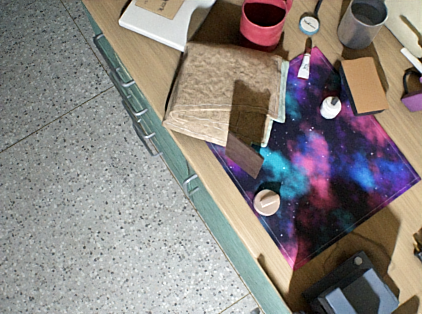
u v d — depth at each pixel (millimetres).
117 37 835
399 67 823
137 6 835
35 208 1621
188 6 835
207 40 834
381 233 730
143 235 1597
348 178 756
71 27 1850
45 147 1691
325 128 783
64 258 1569
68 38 1833
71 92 1760
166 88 804
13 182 1649
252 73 742
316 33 842
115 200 1633
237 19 849
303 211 739
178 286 1545
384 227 733
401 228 733
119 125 1719
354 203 743
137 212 1621
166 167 1672
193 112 727
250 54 757
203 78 739
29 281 1542
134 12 831
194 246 1587
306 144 773
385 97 772
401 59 828
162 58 822
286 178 755
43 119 1725
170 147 1145
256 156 648
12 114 1730
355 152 770
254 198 740
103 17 849
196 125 731
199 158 766
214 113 726
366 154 769
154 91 802
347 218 736
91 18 1117
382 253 720
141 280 1550
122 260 1570
